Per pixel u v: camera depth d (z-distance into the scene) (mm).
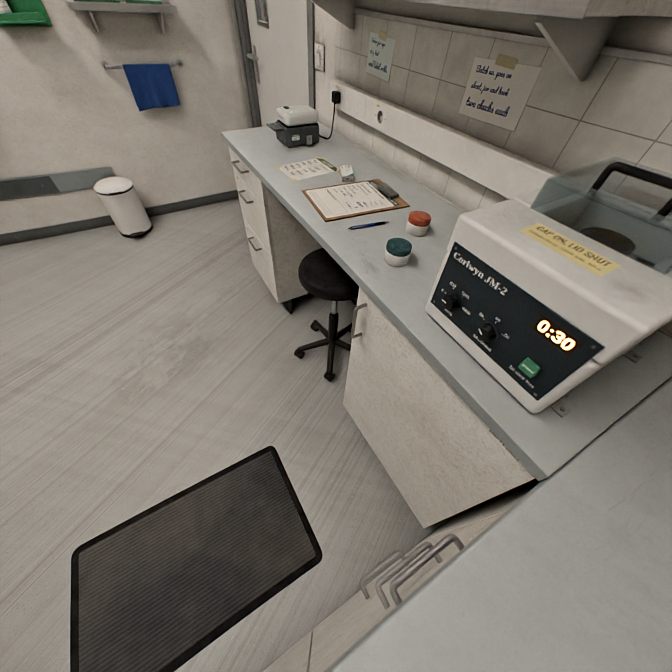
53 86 1850
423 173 1091
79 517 1166
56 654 943
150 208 2533
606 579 391
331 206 979
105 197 2124
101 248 2269
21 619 990
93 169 2180
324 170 1174
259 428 1418
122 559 1084
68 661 935
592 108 644
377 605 593
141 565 1074
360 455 1355
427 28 888
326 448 1370
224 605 1014
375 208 981
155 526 1149
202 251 2291
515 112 765
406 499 1117
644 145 600
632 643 355
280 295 1746
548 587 382
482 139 861
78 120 1991
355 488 1266
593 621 365
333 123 1350
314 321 1768
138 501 1205
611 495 454
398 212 982
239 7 1921
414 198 1051
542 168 737
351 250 834
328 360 1581
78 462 1292
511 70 743
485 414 540
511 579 385
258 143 1337
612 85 609
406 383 795
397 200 1025
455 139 892
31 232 2260
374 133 1234
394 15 963
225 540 1128
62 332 1740
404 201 1023
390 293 726
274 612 1012
